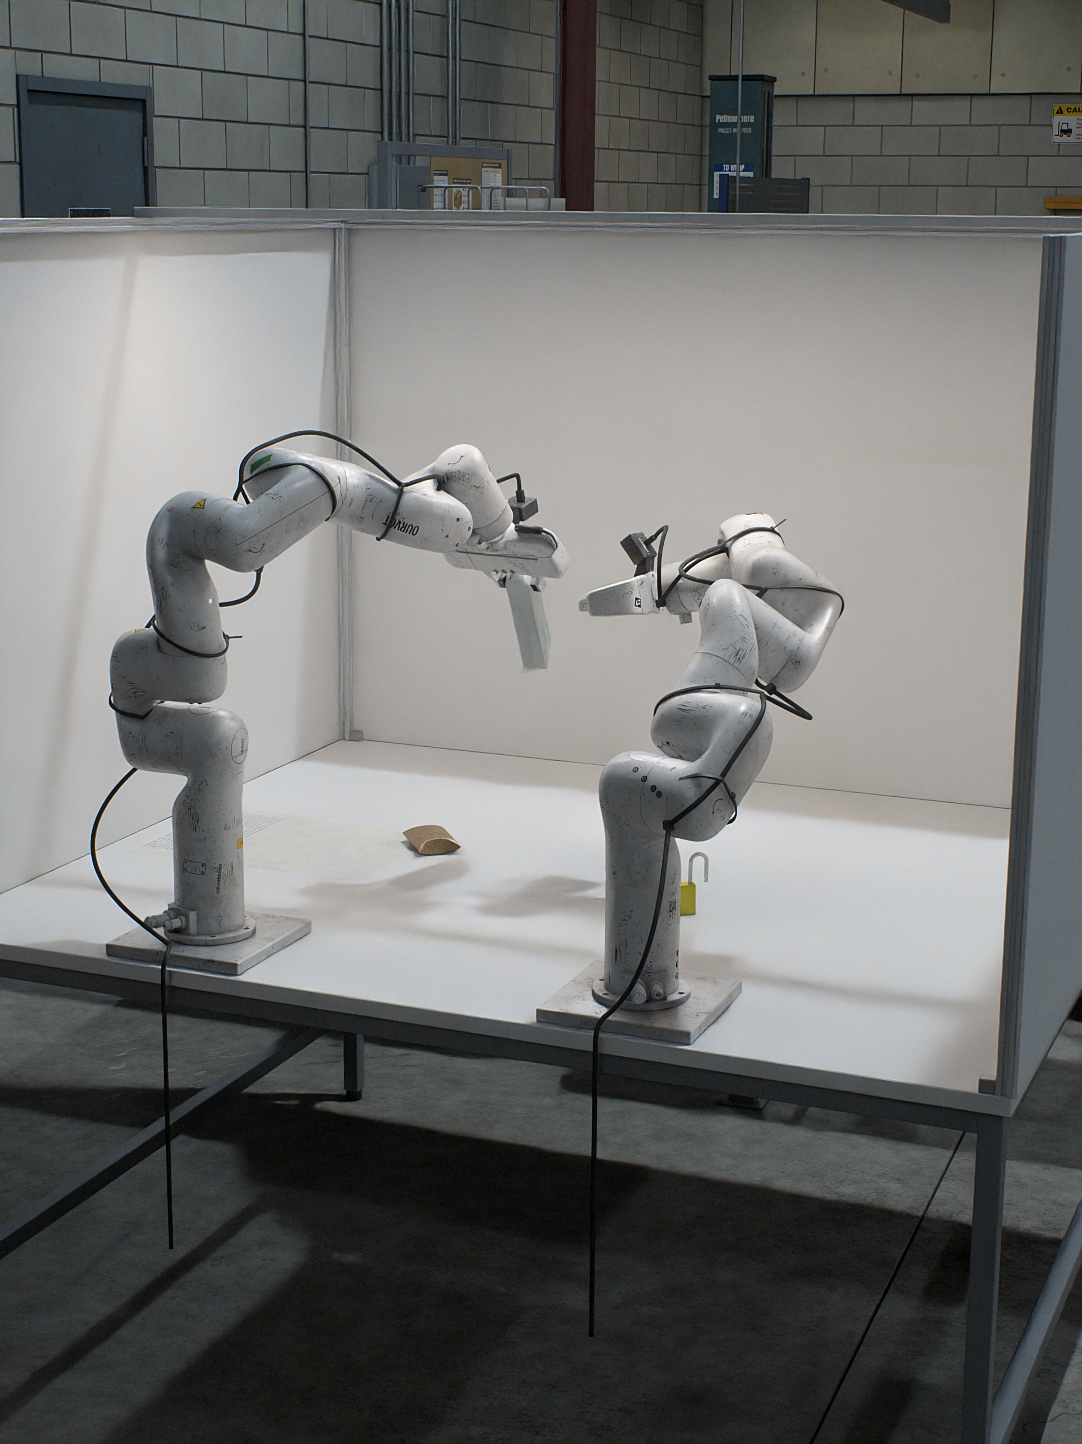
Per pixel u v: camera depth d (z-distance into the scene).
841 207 16.066
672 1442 3.244
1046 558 2.483
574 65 12.756
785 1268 3.776
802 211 12.362
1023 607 2.503
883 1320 3.603
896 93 15.737
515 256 4.021
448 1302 3.650
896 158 15.864
